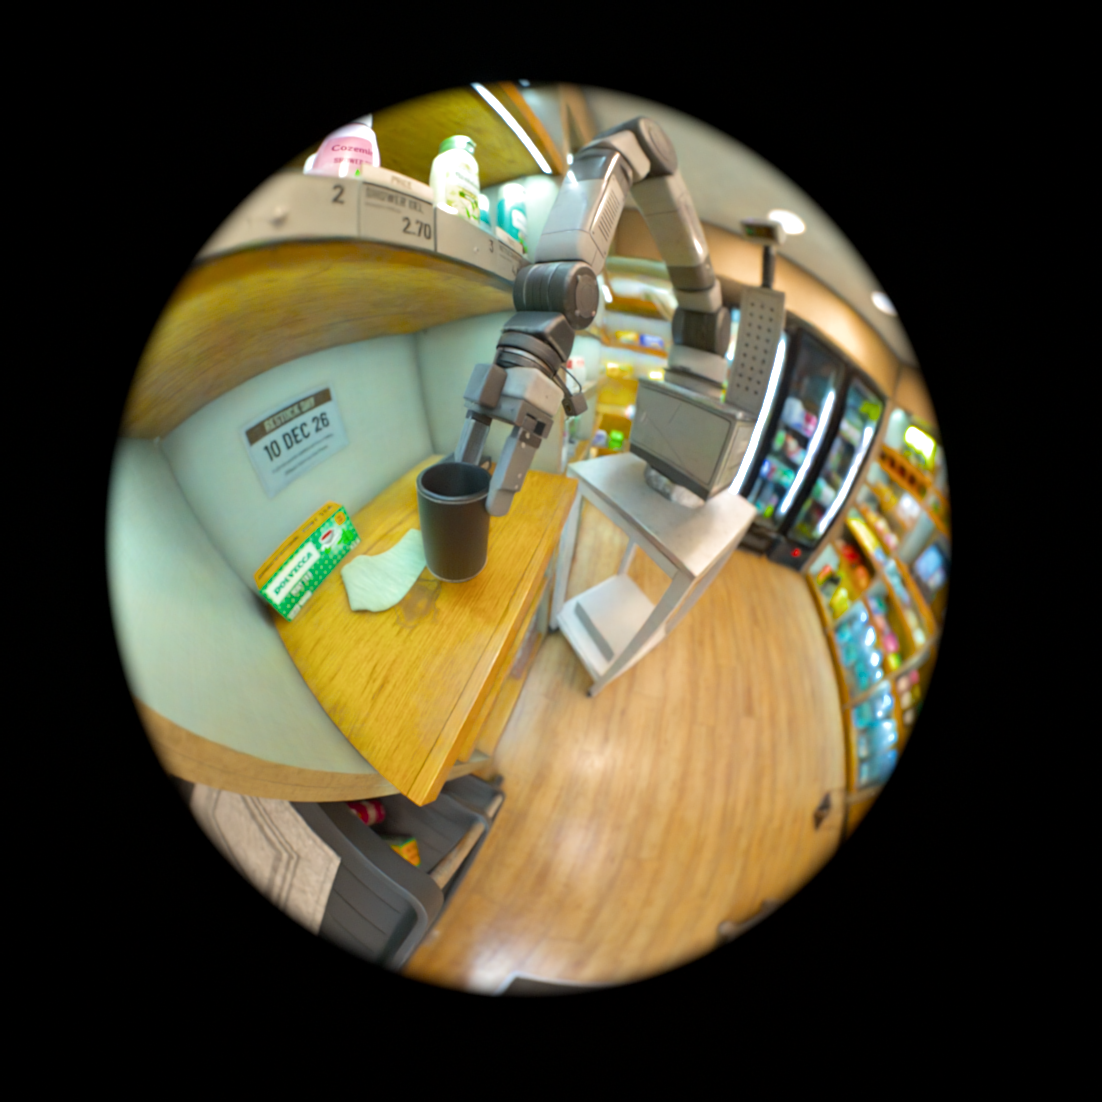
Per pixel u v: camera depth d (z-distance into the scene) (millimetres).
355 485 433
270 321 64
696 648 1041
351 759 124
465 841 180
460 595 304
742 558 1508
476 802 494
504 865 389
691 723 761
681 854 309
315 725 125
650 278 951
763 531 1382
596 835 474
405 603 290
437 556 231
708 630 1108
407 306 203
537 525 407
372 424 428
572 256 125
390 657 233
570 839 474
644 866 318
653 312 1015
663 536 393
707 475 361
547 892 289
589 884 302
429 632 262
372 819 207
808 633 885
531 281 146
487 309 313
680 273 198
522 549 365
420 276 124
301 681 178
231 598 130
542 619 1004
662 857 328
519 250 144
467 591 309
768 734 567
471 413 231
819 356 474
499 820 542
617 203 87
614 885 278
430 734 177
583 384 733
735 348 297
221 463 138
